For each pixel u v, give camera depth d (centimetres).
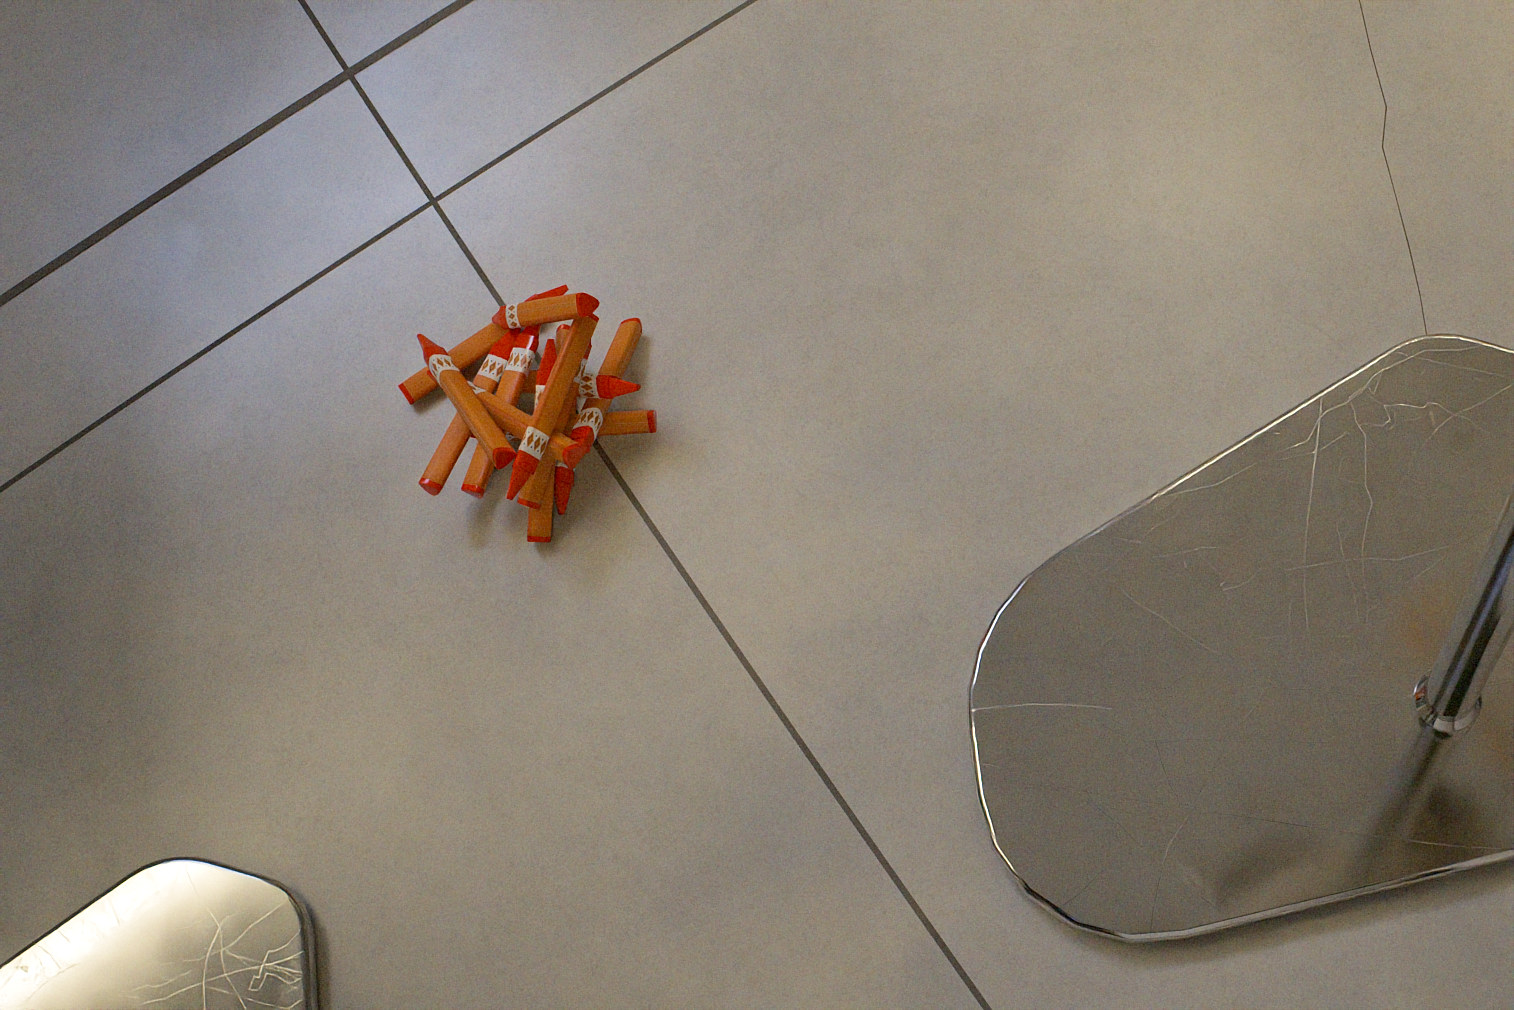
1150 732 112.1
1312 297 121.2
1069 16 125.9
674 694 113.5
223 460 116.6
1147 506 115.6
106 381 117.7
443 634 114.1
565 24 125.0
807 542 116.2
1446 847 110.8
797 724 113.3
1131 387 119.3
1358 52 125.8
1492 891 111.8
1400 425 117.4
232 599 114.3
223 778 111.4
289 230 120.7
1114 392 119.2
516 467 110.3
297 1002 106.6
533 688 113.4
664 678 113.8
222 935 107.5
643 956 109.5
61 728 111.9
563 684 113.5
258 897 108.1
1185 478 116.2
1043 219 122.1
